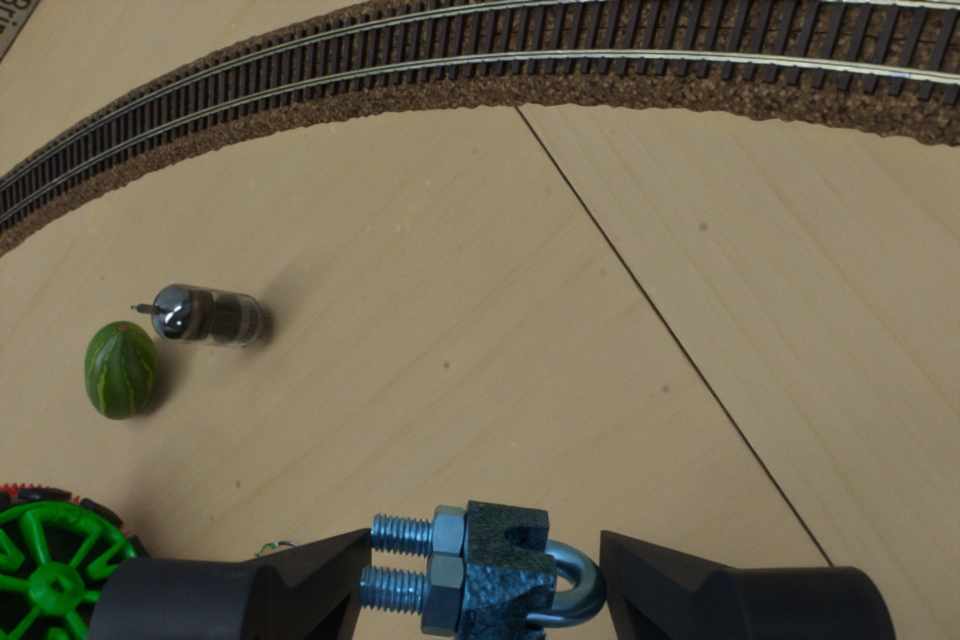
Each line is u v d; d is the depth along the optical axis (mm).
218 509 358
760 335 237
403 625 297
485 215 294
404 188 316
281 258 351
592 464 262
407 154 317
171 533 374
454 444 292
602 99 271
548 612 162
